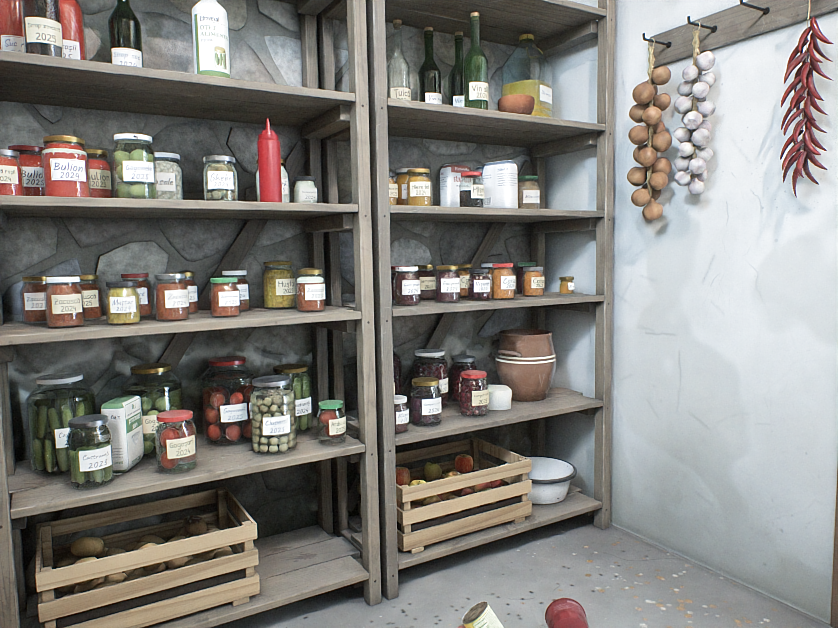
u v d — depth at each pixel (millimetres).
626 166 2100
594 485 2231
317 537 1971
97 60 1661
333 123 1699
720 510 1884
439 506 1885
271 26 1892
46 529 1611
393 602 1776
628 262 2119
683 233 1931
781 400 1705
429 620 1685
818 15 1553
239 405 1718
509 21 2077
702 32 1813
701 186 1759
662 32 1928
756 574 1799
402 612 1725
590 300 2101
